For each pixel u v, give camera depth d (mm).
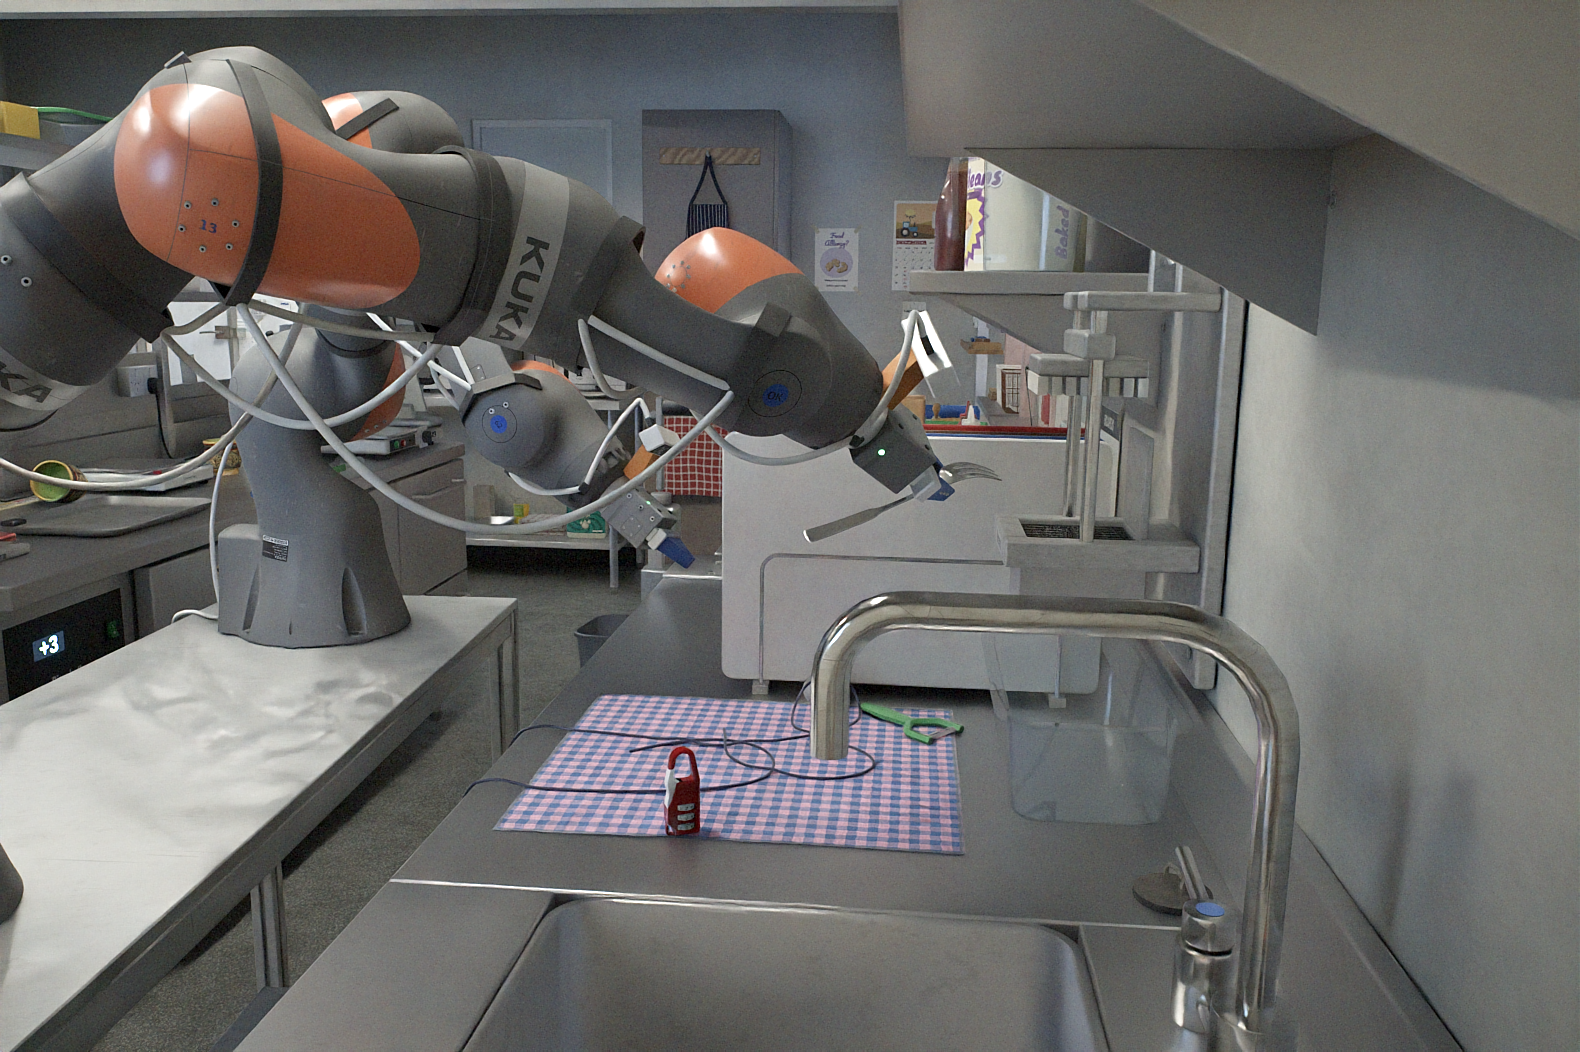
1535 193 372
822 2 4076
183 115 753
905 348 999
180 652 1714
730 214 5359
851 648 670
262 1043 775
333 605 1756
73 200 834
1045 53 542
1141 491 1153
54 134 6195
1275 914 674
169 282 886
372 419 1793
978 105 689
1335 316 850
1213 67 568
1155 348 1436
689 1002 972
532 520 5810
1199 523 1135
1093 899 978
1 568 2067
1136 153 871
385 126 1459
